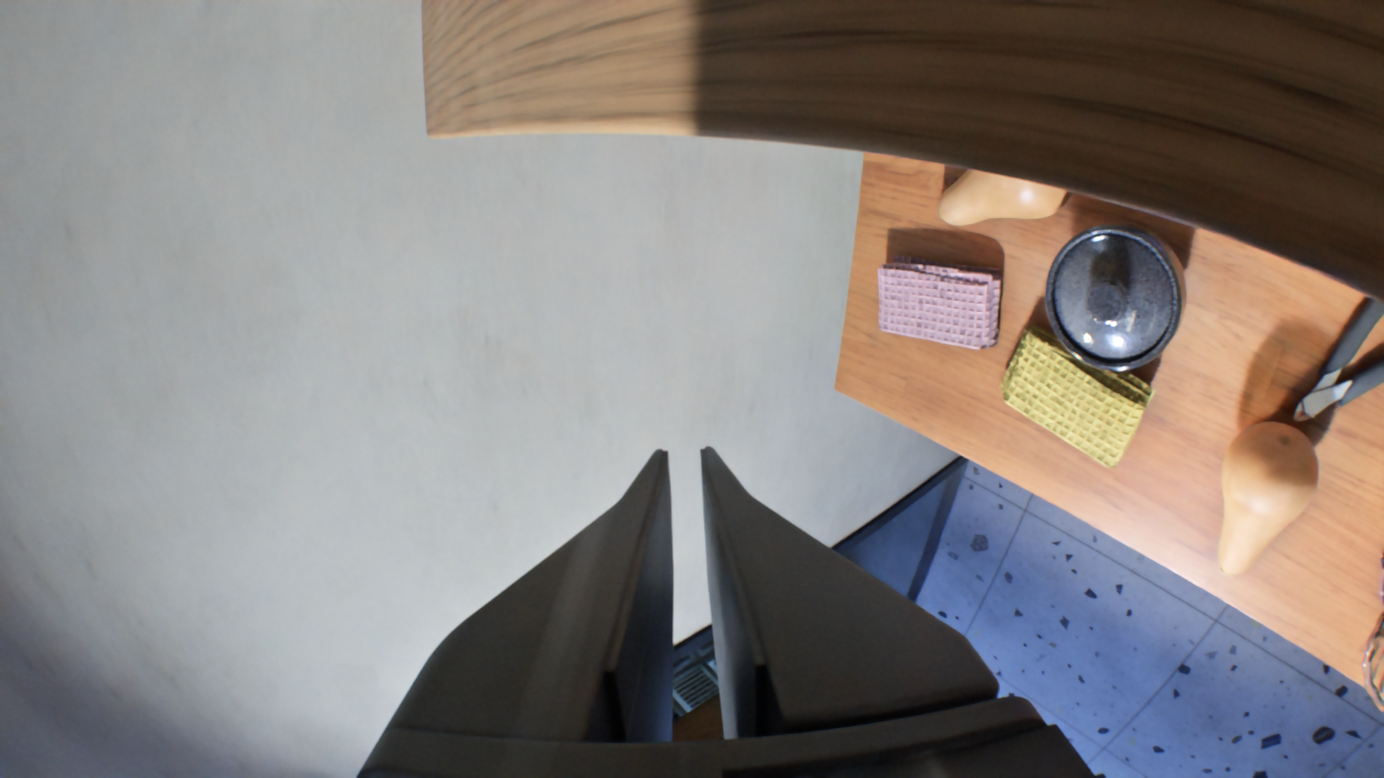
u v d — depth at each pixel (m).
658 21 0.079
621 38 0.089
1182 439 0.294
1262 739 0.752
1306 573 0.220
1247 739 0.789
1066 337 0.297
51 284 0.181
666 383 0.528
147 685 0.284
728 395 0.590
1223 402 0.265
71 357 0.203
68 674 0.229
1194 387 0.281
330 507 0.361
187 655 0.307
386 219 0.315
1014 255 0.370
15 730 0.185
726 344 0.557
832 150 0.539
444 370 0.384
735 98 0.072
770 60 0.065
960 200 0.358
